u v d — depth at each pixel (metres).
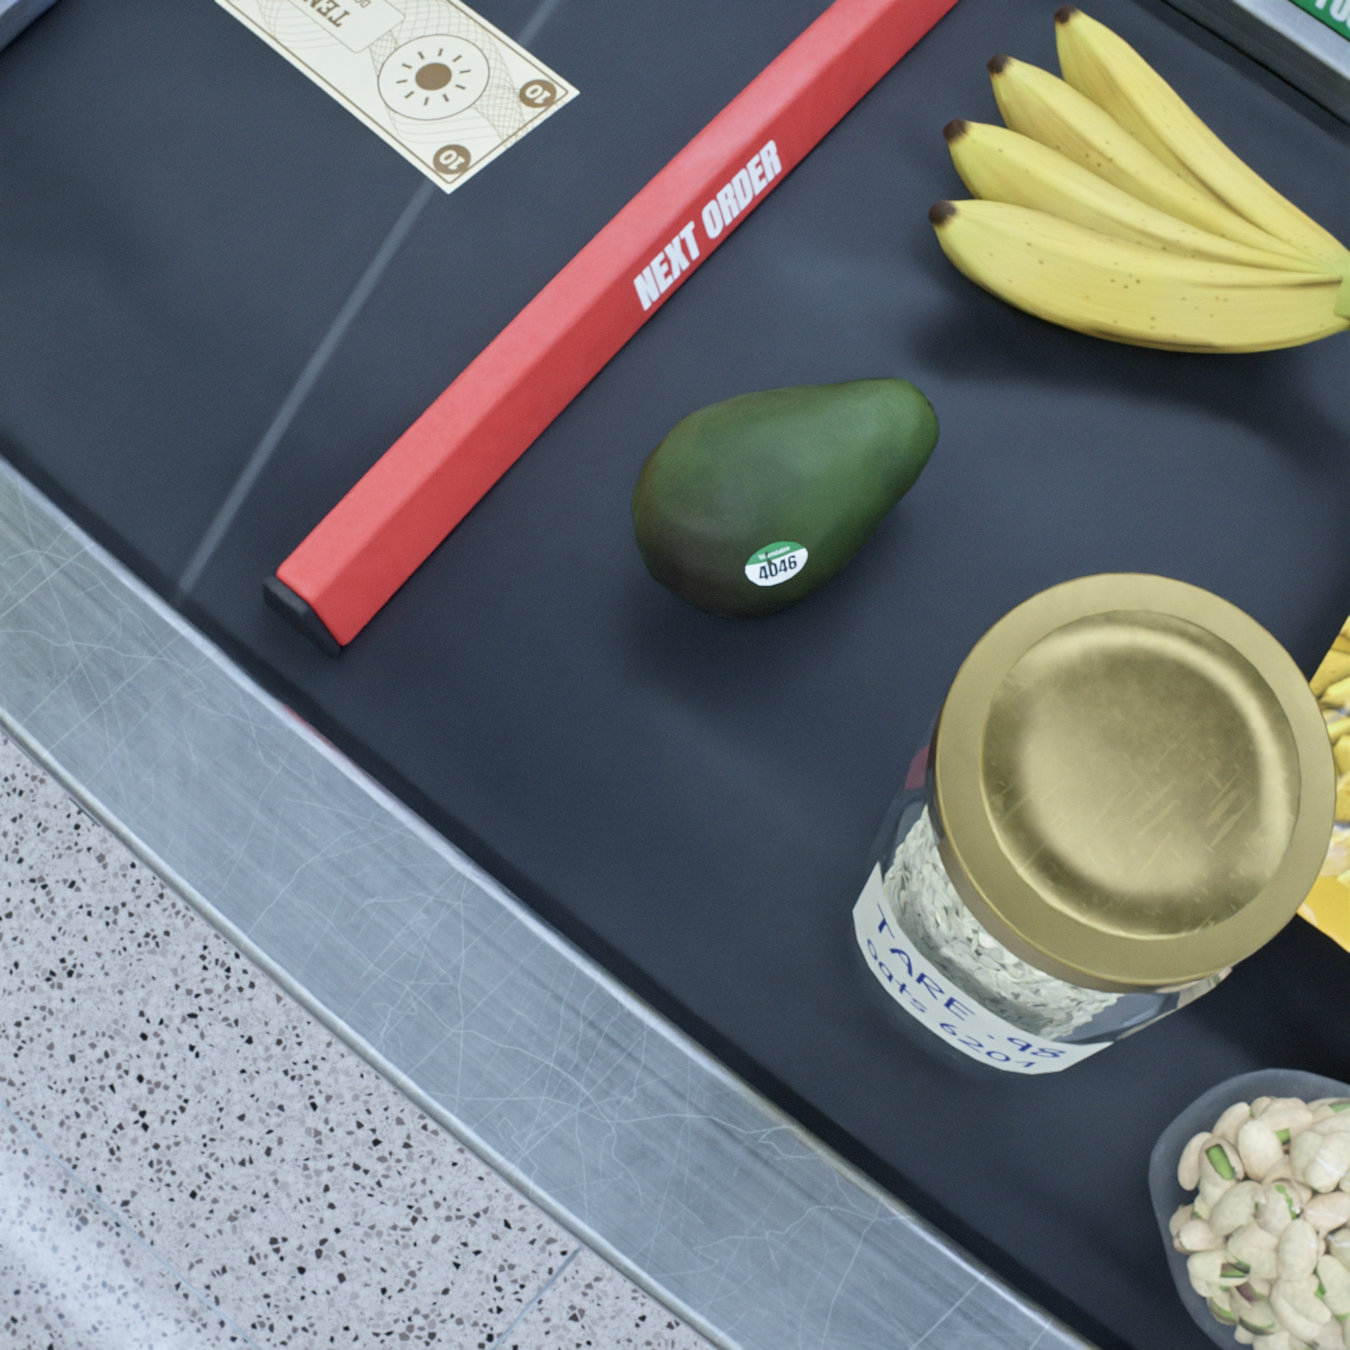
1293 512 0.574
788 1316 0.465
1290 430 0.585
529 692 0.555
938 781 0.362
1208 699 0.367
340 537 0.541
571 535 0.573
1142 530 0.572
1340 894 0.477
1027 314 0.600
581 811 0.542
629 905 0.532
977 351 0.595
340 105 0.635
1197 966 0.348
